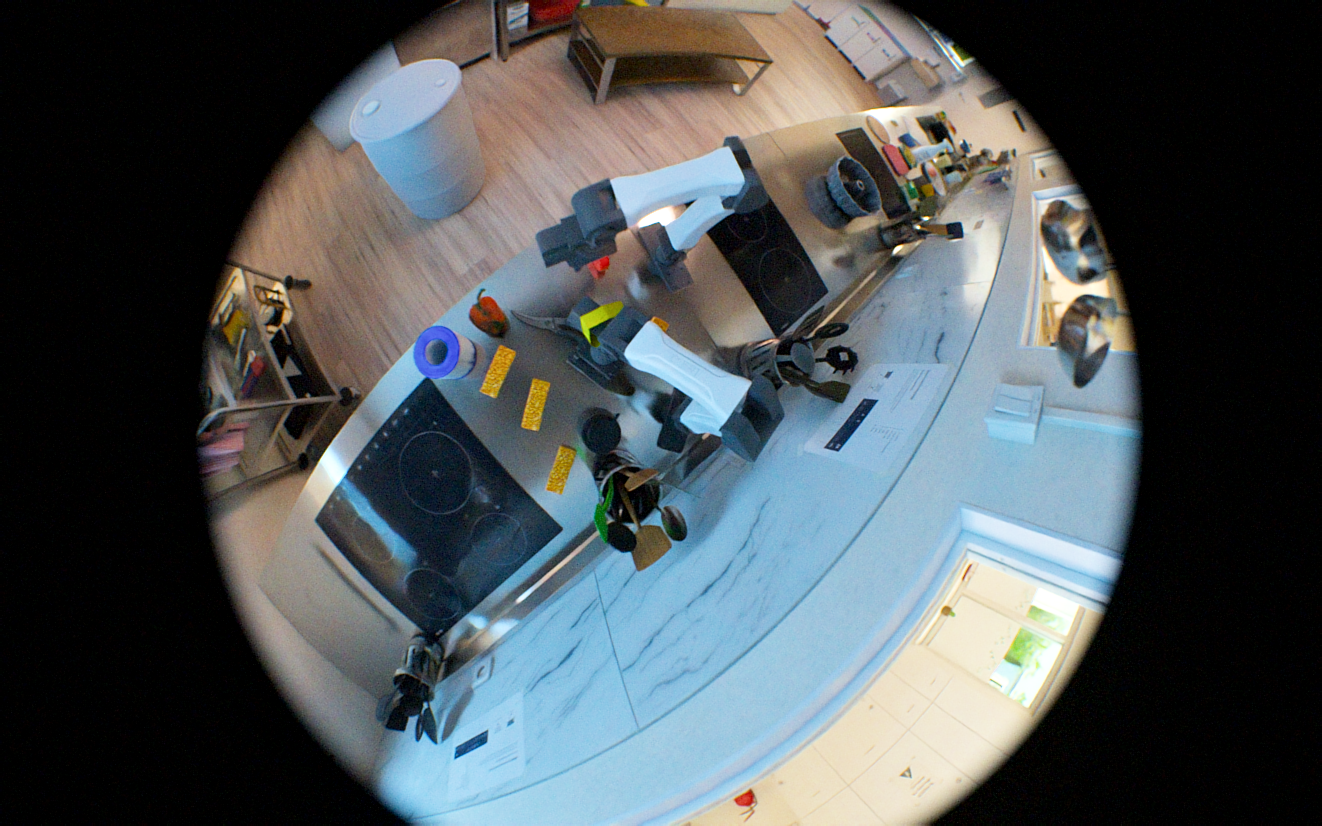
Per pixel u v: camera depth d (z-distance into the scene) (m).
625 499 0.722
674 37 1.011
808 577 0.380
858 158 0.986
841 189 0.868
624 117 1.428
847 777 1.080
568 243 0.429
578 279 0.733
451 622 0.707
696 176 0.366
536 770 0.297
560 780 0.277
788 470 0.589
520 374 0.719
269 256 0.772
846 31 1.532
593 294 0.750
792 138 0.874
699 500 0.705
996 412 0.299
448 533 0.691
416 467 0.649
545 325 0.713
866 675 0.260
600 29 0.882
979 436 0.337
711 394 0.430
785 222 0.894
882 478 0.419
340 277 1.050
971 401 0.388
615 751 0.301
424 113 0.562
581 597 0.665
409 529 0.652
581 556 0.778
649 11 0.919
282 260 0.834
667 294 0.810
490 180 1.269
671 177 0.366
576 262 0.549
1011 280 0.469
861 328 0.834
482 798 0.254
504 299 0.681
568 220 0.417
